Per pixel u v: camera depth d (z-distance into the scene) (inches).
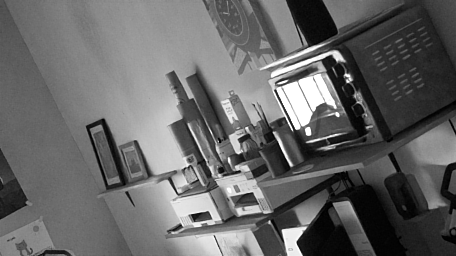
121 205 305.44
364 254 201.00
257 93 220.23
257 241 232.29
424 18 167.04
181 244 283.51
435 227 184.03
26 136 308.95
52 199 309.50
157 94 257.06
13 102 308.74
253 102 223.02
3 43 309.50
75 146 313.04
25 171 307.88
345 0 184.15
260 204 204.00
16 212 305.98
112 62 269.63
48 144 310.68
